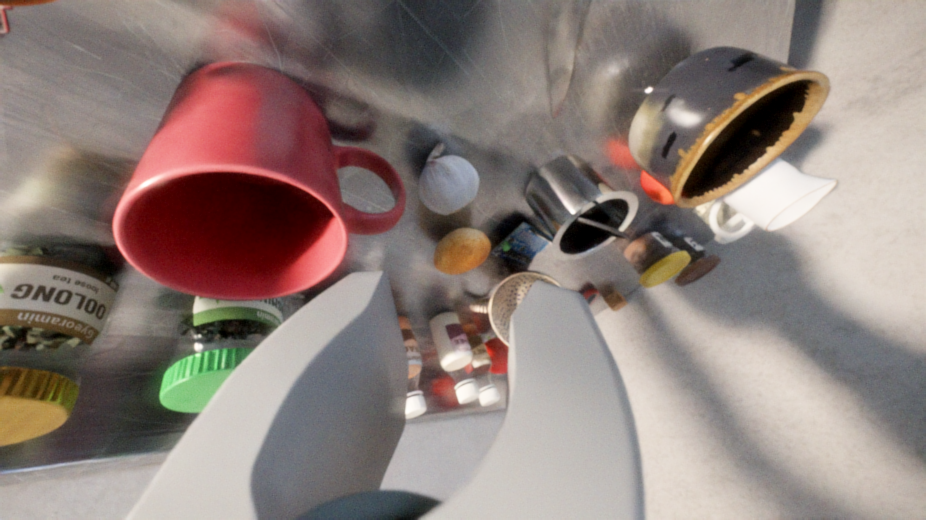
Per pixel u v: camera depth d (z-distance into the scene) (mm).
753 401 540
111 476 245
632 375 665
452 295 423
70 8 133
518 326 82
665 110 242
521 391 64
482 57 208
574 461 52
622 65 251
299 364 72
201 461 55
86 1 133
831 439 476
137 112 166
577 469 51
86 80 151
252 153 116
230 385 67
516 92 235
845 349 492
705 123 220
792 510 481
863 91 562
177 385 185
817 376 503
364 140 221
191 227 159
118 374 255
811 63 622
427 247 331
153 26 146
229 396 65
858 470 453
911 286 469
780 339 541
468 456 504
